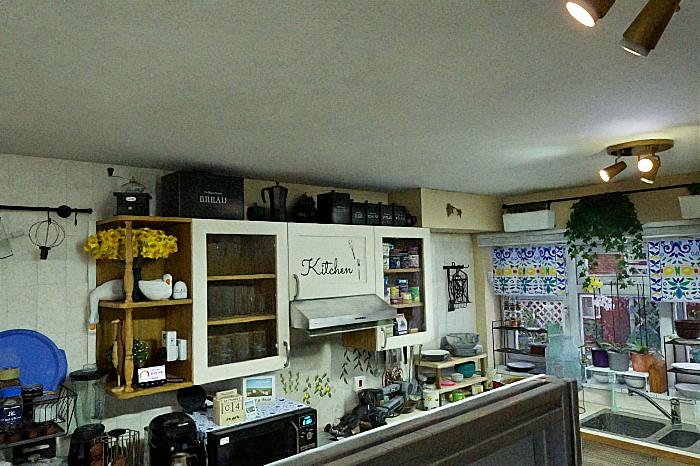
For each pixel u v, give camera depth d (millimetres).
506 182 3221
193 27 1044
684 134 2092
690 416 3013
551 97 1559
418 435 435
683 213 2905
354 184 3125
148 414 2390
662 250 3150
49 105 1507
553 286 3647
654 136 2109
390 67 1283
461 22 1055
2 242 2061
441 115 1713
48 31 1049
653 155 2300
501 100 1573
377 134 1938
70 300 2206
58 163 2211
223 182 2431
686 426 2905
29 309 2107
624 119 1835
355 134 1929
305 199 2953
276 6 969
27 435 1897
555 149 2297
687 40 1182
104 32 1058
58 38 1081
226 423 2177
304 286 2638
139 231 2222
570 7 750
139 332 2375
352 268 2867
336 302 2709
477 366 4085
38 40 1088
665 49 1228
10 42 1095
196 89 1402
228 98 1482
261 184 2878
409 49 1179
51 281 2164
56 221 2190
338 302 2716
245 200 2804
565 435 595
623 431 3132
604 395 3368
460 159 2456
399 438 428
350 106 1587
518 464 598
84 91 1398
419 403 3383
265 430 2204
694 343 3035
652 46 852
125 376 2077
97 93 1415
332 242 2783
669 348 3282
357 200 3354
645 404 3188
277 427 2244
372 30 1078
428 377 3540
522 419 552
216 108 1572
